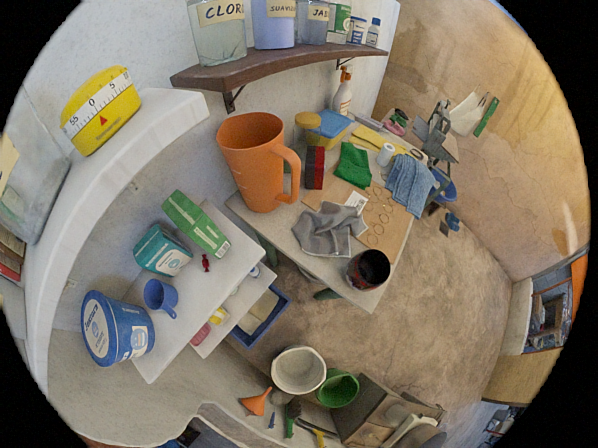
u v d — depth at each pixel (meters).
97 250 0.185
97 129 0.052
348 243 0.409
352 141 0.586
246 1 0.128
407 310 0.977
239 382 0.571
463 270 1.064
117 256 0.236
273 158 0.294
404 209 0.451
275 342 0.925
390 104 1.121
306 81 0.421
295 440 0.304
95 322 0.132
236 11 0.087
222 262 0.330
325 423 0.502
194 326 0.268
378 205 0.456
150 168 0.232
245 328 0.939
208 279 0.313
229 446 0.457
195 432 0.474
